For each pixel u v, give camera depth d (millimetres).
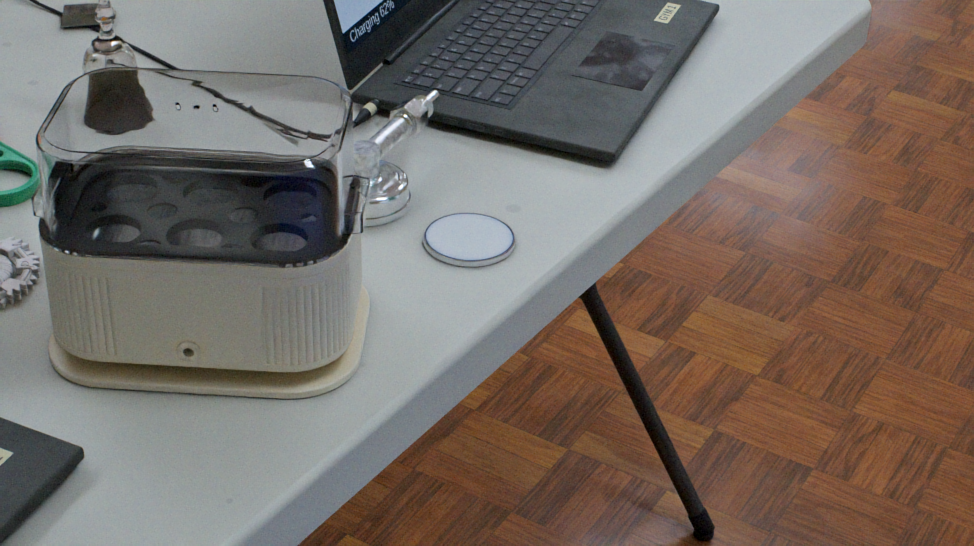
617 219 1212
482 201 1214
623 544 1945
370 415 980
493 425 2122
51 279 949
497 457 2066
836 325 2399
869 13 1619
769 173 2789
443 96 1325
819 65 1527
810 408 2215
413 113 1221
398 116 1217
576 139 1280
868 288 2496
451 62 1382
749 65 1468
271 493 910
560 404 2174
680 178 1296
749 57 1483
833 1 1622
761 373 2277
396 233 1164
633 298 2413
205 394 983
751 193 2722
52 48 1380
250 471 925
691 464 2089
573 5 1509
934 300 2483
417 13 1425
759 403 2215
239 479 918
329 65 1393
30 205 1153
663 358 2287
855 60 3237
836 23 1573
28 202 1156
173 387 977
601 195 1238
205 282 939
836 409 2218
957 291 2512
